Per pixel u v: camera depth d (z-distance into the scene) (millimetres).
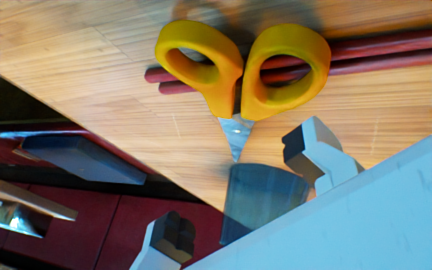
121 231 1599
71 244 1723
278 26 158
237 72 185
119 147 405
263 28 180
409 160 93
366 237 89
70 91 306
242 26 183
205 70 204
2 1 217
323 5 158
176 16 189
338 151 125
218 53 172
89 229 1705
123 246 1557
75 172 1677
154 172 1541
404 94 197
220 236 1345
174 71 196
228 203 494
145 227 1541
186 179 445
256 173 363
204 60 217
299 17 168
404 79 186
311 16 165
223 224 1359
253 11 172
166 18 193
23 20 230
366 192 97
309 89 181
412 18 152
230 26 185
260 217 516
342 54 172
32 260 1873
